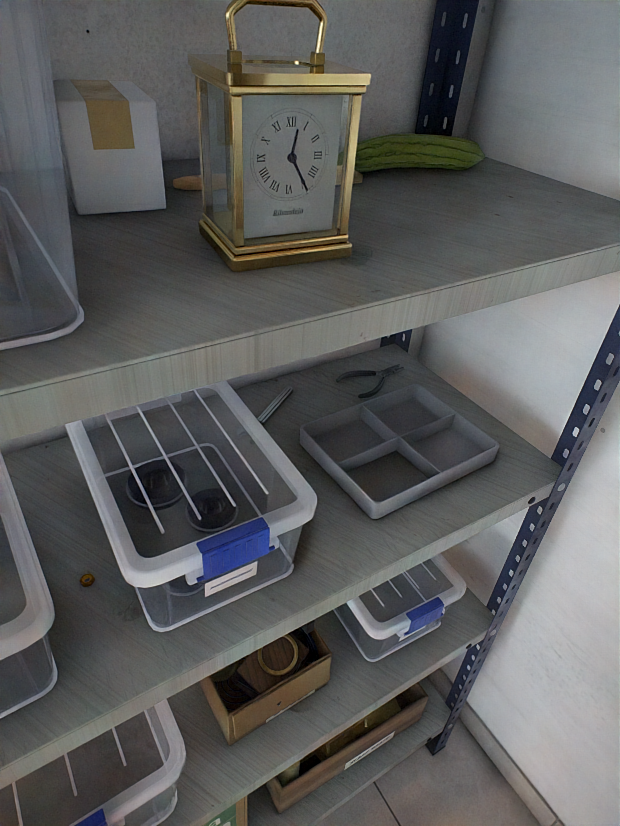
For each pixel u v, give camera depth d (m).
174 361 0.323
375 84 0.732
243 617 0.563
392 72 0.736
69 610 0.559
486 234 0.504
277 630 0.569
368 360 0.965
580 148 0.717
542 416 0.883
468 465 0.734
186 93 0.619
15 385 0.283
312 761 1.112
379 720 1.122
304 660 0.838
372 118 0.757
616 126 0.674
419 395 0.866
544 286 0.482
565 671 1.002
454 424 0.820
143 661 0.522
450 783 1.232
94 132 0.446
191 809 0.740
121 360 0.307
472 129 0.847
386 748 1.147
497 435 0.821
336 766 1.069
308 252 0.422
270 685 0.798
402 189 0.601
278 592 0.588
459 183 0.632
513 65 0.764
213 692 0.784
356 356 0.973
